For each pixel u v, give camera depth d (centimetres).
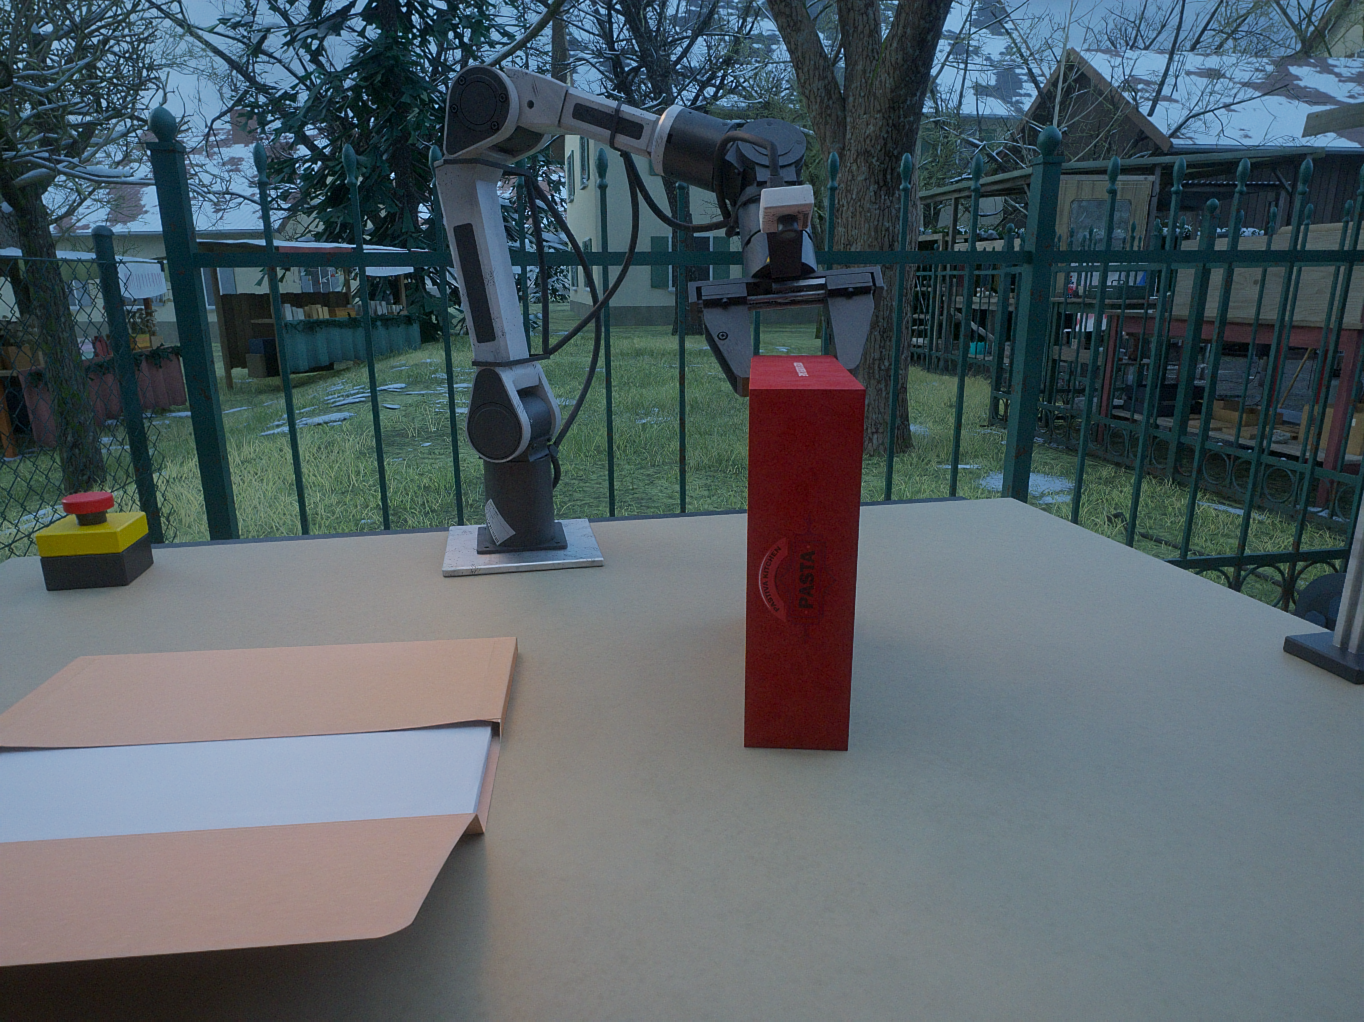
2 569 85.9
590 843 43.4
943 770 49.6
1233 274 418.2
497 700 55.4
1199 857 42.0
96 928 28.1
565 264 206.7
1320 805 46.1
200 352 197.2
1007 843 43.2
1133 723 54.7
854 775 49.2
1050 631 68.9
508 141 79.0
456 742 51.5
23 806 45.5
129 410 187.3
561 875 41.1
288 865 33.7
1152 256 230.3
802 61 518.0
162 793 46.6
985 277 902.2
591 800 47.0
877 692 59.0
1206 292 436.9
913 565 85.0
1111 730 53.8
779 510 48.2
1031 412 234.5
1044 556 87.5
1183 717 55.4
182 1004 33.9
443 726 53.4
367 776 48.0
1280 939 36.8
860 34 509.9
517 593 78.2
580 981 34.9
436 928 37.8
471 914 38.6
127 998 34.2
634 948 36.6
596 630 69.8
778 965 35.6
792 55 520.9
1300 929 37.3
